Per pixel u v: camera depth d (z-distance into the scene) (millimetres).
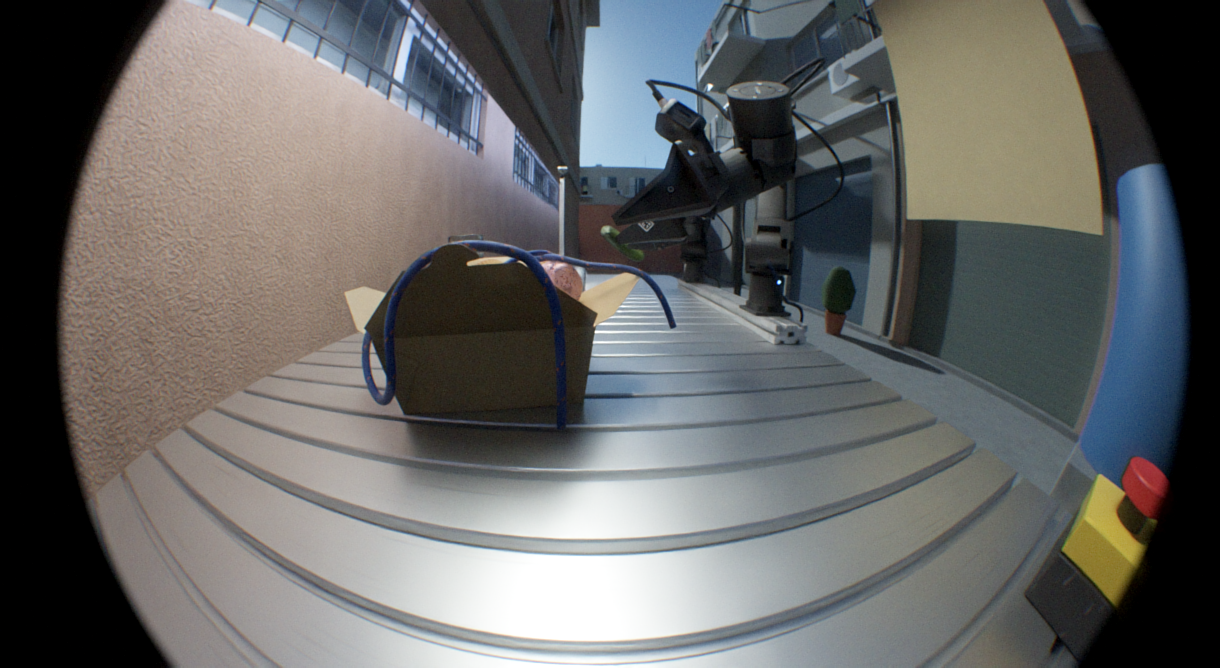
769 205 465
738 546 124
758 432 223
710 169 222
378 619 72
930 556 91
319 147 469
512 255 175
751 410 257
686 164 228
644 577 111
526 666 66
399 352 209
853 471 164
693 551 124
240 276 313
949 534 94
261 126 269
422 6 627
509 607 91
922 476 149
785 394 284
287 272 451
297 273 484
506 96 1803
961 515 97
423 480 157
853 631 65
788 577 101
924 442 176
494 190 1869
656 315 622
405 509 131
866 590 89
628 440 218
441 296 183
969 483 117
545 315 223
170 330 144
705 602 96
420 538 116
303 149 418
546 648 80
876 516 123
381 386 274
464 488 157
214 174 192
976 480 117
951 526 94
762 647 71
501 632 78
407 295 174
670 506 155
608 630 85
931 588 67
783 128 238
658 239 352
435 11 712
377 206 775
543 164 3382
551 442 212
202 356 220
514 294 198
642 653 82
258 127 262
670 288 1030
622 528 140
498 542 130
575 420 243
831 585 91
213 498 67
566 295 210
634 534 136
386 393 161
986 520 83
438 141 1079
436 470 179
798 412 249
